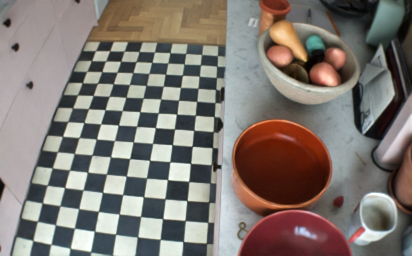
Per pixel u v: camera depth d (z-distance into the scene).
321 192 0.681
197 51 2.406
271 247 0.671
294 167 0.784
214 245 1.416
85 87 2.172
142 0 2.807
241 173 0.770
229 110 0.899
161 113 2.063
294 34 0.843
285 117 0.893
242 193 0.708
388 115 0.802
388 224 0.644
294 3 1.238
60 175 1.780
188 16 2.666
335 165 0.810
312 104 0.925
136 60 2.334
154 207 1.704
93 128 1.978
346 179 0.787
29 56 1.565
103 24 2.591
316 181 0.763
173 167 1.846
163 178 1.804
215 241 1.353
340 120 0.896
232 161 0.721
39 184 1.739
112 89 2.166
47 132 1.948
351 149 0.840
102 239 1.584
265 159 0.794
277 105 0.916
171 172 1.827
